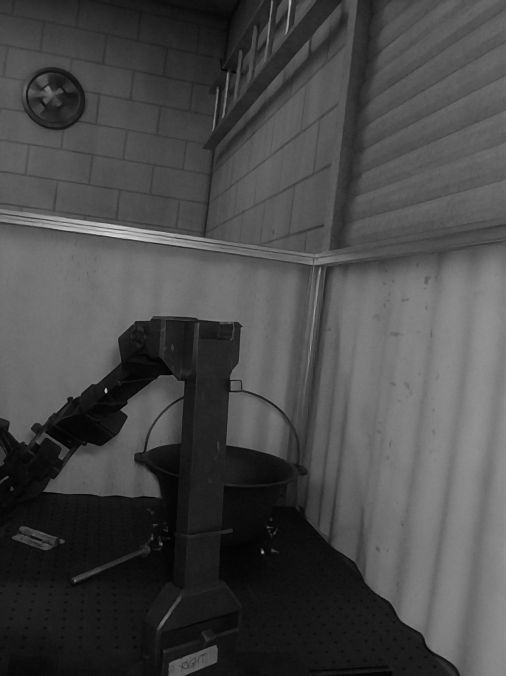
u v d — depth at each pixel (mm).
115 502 1400
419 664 849
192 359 558
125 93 3903
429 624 906
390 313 1147
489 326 855
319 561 1193
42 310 1381
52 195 3835
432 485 952
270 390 1534
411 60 1418
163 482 1190
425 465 970
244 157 3185
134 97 3920
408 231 1350
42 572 1000
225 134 3488
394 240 1078
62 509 1310
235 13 3880
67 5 3762
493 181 1069
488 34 1123
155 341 564
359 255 1222
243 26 3576
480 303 876
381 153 1531
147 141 3965
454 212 1172
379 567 1073
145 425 1453
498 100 1079
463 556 862
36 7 3714
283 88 2586
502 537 767
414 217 1321
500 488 781
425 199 1293
